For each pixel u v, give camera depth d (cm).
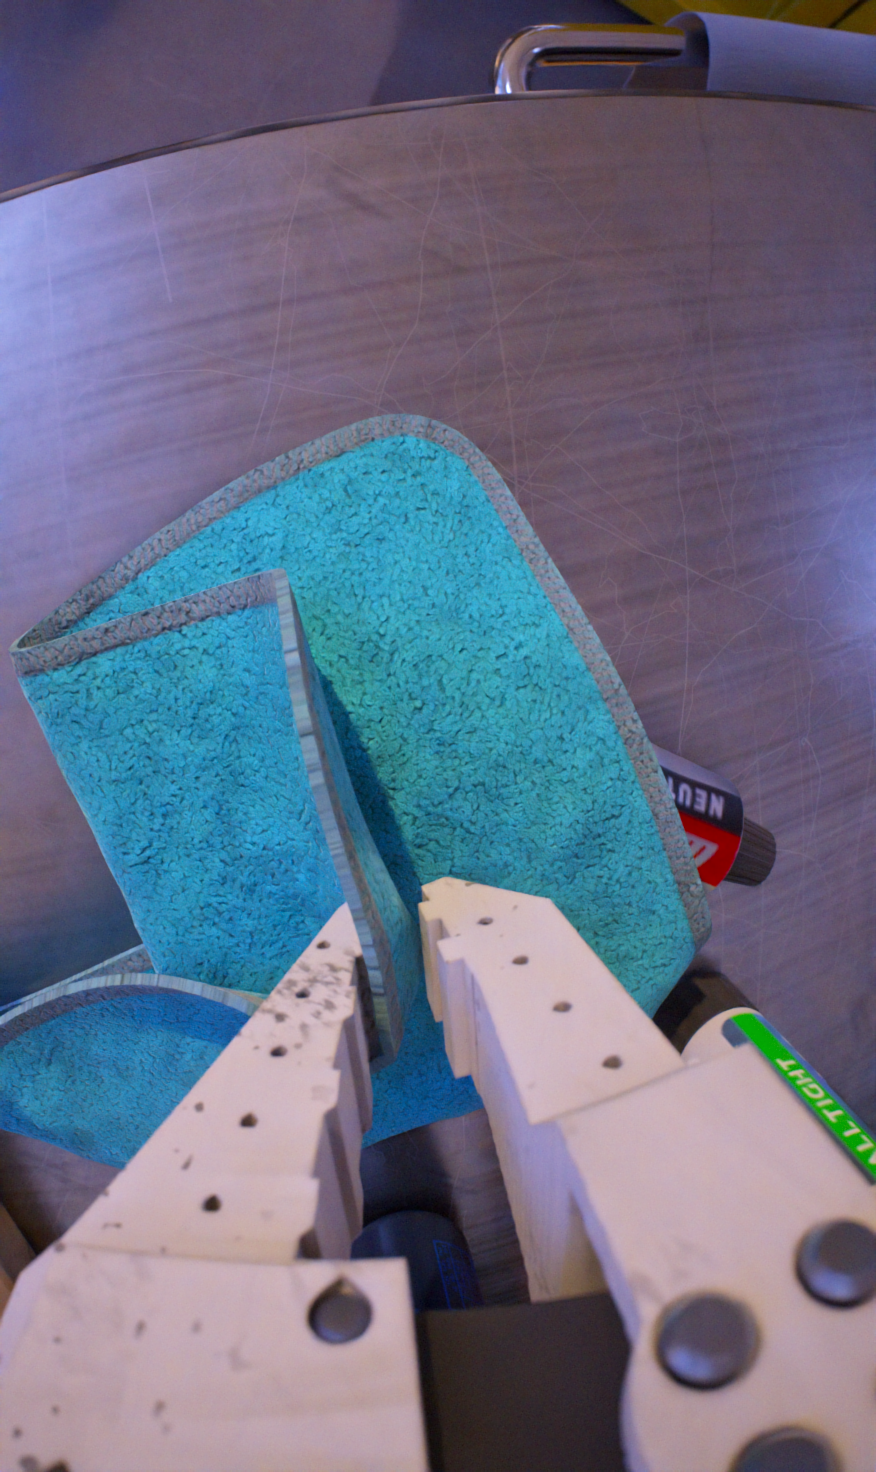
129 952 13.9
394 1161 15.3
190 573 12.5
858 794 15.4
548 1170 5.1
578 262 13.3
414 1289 13.0
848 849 15.5
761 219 13.5
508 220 13.1
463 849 12.4
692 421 13.9
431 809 12.3
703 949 15.4
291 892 12.6
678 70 21.6
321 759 8.5
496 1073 7.4
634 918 12.5
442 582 12.5
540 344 13.4
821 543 14.5
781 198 13.5
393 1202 15.5
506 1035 7.0
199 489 13.2
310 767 8.4
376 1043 9.4
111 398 12.9
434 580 12.4
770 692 14.8
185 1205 5.4
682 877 12.4
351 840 8.8
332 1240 5.8
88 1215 5.3
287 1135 6.2
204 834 12.7
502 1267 16.1
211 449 13.1
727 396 13.9
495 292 13.3
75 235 12.4
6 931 13.8
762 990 15.8
